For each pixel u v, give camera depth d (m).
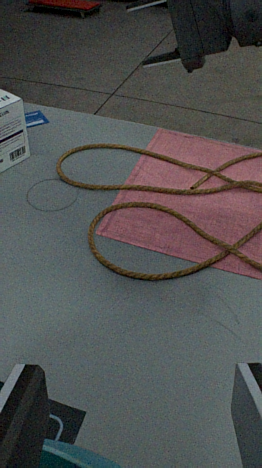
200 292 0.451
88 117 0.737
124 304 0.435
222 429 0.337
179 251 0.495
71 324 0.413
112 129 0.708
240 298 0.447
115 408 0.349
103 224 0.524
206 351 0.396
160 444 0.326
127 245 0.501
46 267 0.468
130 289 0.450
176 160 0.629
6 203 0.549
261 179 0.616
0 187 0.575
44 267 0.468
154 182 0.596
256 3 0.444
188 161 0.642
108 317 0.421
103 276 0.462
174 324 0.419
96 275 0.463
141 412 0.347
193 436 0.332
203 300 0.443
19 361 0.378
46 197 0.562
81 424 0.335
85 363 0.381
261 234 0.523
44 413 0.115
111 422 0.339
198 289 0.454
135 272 0.459
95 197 0.567
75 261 0.477
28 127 0.701
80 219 0.532
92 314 0.423
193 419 0.344
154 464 0.313
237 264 0.483
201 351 0.396
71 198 0.563
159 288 0.453
